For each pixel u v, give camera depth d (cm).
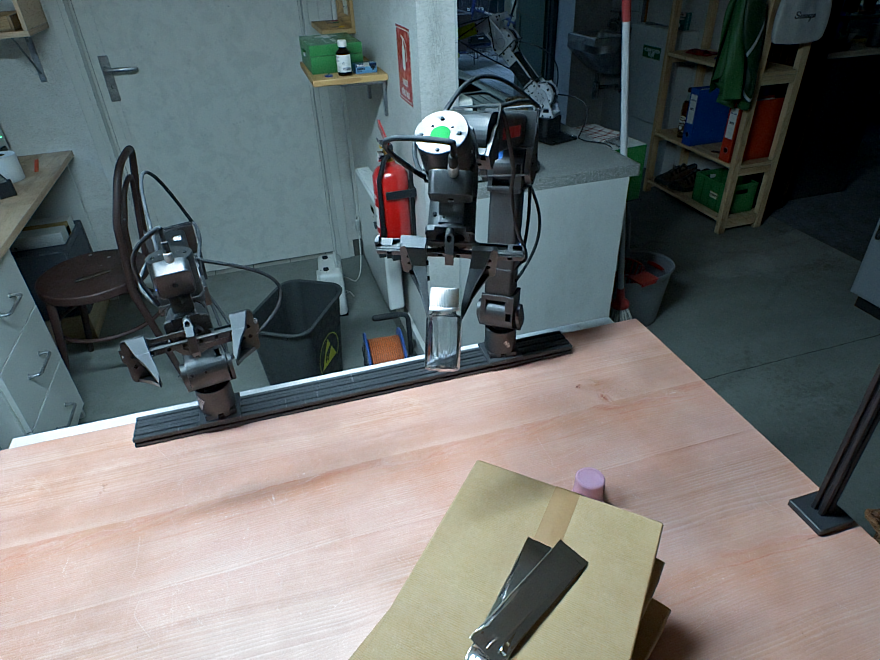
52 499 91.7
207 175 291.0
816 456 194.6
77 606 76.5
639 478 91.6
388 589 77.3
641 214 364.5
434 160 64.5
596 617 58.1
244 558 81.9
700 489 89.4
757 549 80.4
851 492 181.7
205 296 88.6
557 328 127.5
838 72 335.2
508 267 103.0
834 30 310.4
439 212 66.7
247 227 310.9
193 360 94.6
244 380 238.5
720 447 96.5
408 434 101.4
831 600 73.9
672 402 106.0
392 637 57.6
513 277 104.1
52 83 244.5
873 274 251.3
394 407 107.3
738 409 214.9
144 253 233.5
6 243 179.1
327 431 102.6
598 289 210.9
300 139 295.5
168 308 81.3
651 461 94.5
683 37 360.5
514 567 62.4
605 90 471.7
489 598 60.3
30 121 249.2
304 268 318.5
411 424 103.5
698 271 302.0
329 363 223.6
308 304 232.9
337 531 85.2
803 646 69.3
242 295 296.2
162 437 101.3
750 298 278.6
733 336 253.3
